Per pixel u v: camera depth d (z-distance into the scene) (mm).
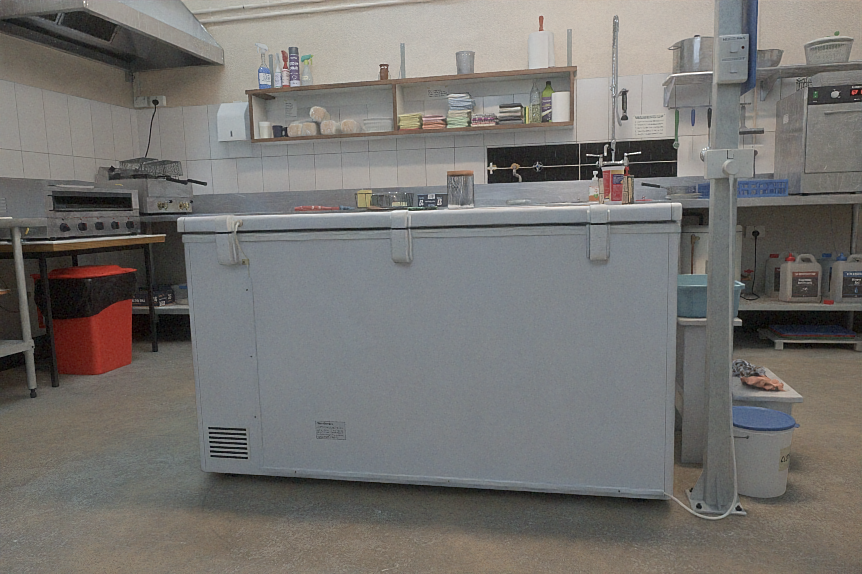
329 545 1734
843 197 3530
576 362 1864
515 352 1897
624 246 1795
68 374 3754
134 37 4758
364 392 2011
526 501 1960
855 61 3747
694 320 2124
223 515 1926
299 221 1969
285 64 4629
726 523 1790
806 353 3737
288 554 1694
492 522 1835
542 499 1970
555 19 4381
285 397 2070
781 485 1939
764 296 4062
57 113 4311
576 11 4347
